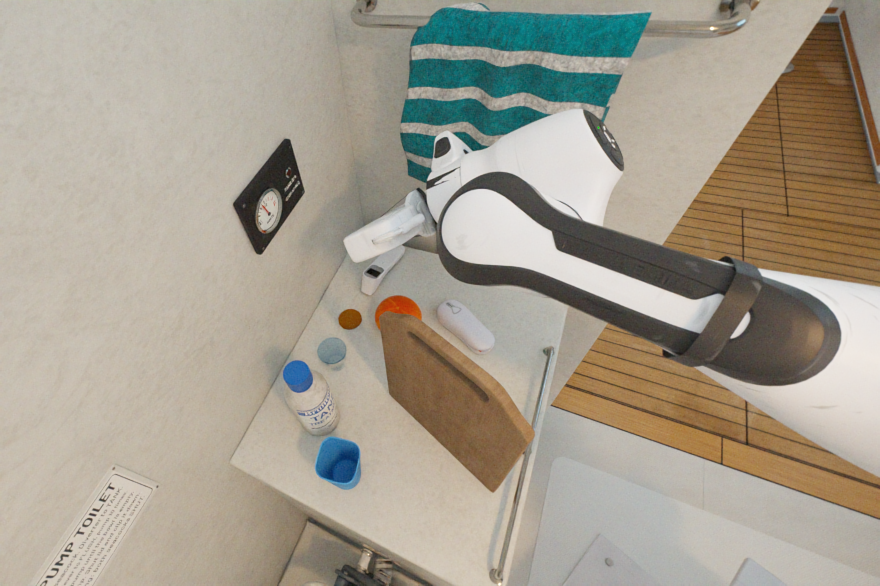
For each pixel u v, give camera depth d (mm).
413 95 636
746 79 516
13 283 357
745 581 677
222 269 605
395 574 1203
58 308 399
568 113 400
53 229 375
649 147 626
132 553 599
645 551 1211
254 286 692
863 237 1641
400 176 887
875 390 229
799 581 1120
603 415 1438
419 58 585
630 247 286
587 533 1258
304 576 1238
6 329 363
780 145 1972
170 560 692
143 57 407
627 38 472
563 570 1218
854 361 231
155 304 508
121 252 445
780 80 2221
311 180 765
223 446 744
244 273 657
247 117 564
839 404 238
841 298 239
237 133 555
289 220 734
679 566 1179
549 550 1250
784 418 265
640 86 570
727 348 251
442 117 637
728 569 1158
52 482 447
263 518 1002
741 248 1705
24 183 344
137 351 503
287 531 1189
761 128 2053
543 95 548
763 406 269
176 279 528
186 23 439
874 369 228
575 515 1289
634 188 684
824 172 1844
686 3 487
